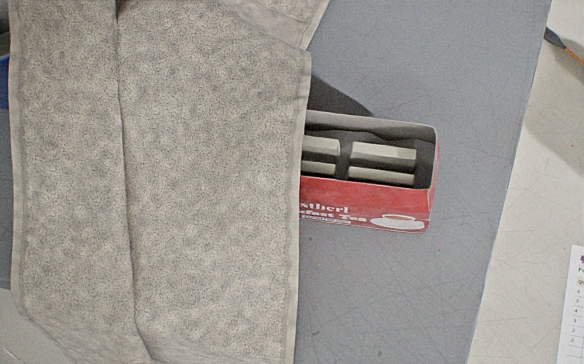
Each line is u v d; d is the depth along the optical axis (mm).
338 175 857
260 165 805
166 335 853
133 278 858
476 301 852
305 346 842
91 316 850
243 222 822
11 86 832
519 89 915
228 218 826
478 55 927
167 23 863
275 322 831
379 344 842
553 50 1083
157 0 873
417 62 926
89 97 849
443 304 852
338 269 863
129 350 869
